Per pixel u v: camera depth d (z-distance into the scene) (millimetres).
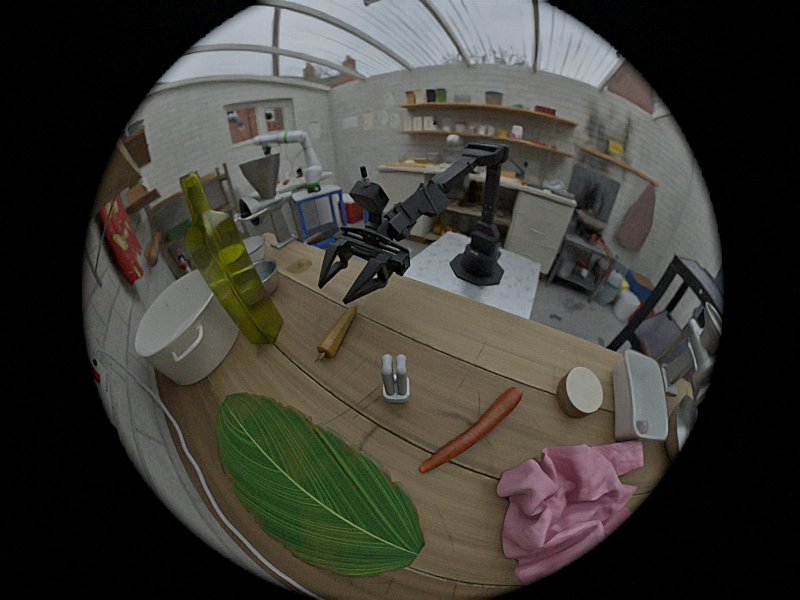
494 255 658
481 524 122
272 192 504
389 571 78
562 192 1328
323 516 131
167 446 118
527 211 1504
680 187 588
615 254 1486
